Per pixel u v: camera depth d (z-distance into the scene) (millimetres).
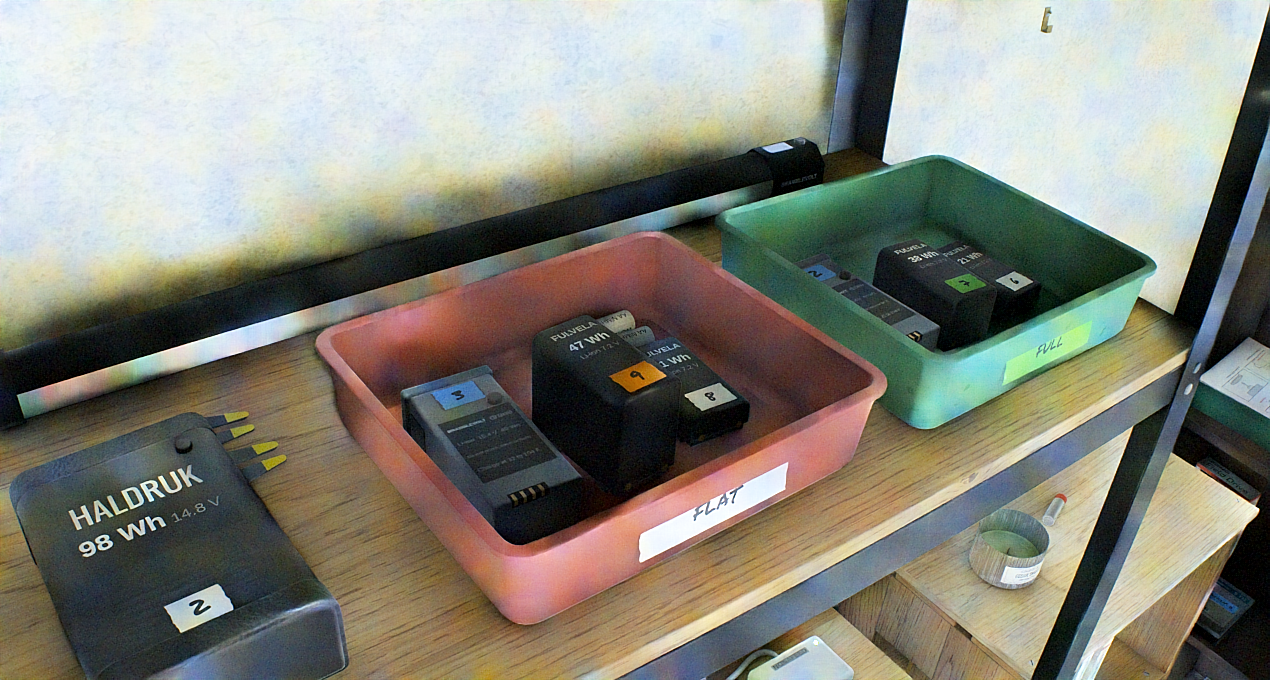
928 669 1139
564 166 790
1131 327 697
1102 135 1228
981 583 1114
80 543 416
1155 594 1102
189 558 415
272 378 604
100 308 630
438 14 672
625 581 486
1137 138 1284
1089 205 1287
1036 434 592
